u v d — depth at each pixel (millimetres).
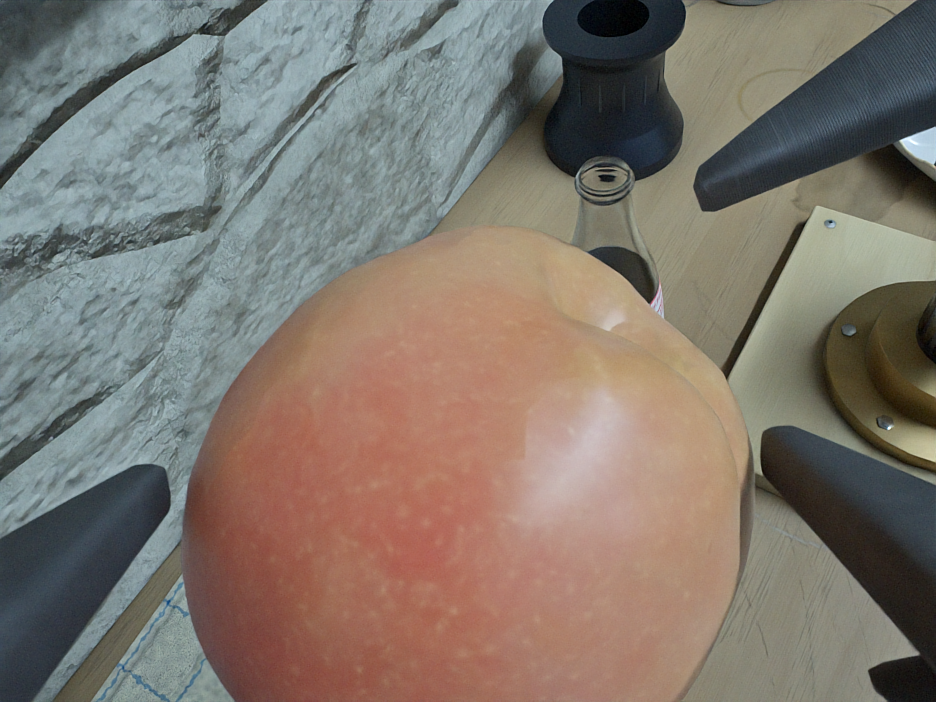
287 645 78
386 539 73
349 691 76
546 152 638
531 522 72
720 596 83
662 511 76
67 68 310
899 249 508
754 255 546
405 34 489
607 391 78
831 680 386
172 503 471
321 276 512
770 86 644
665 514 76
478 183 629
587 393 78
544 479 73
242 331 466
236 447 84
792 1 707
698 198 112
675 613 77
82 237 347
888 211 551
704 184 110
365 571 73
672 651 79
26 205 318
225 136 396
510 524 72
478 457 74
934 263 498
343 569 74
